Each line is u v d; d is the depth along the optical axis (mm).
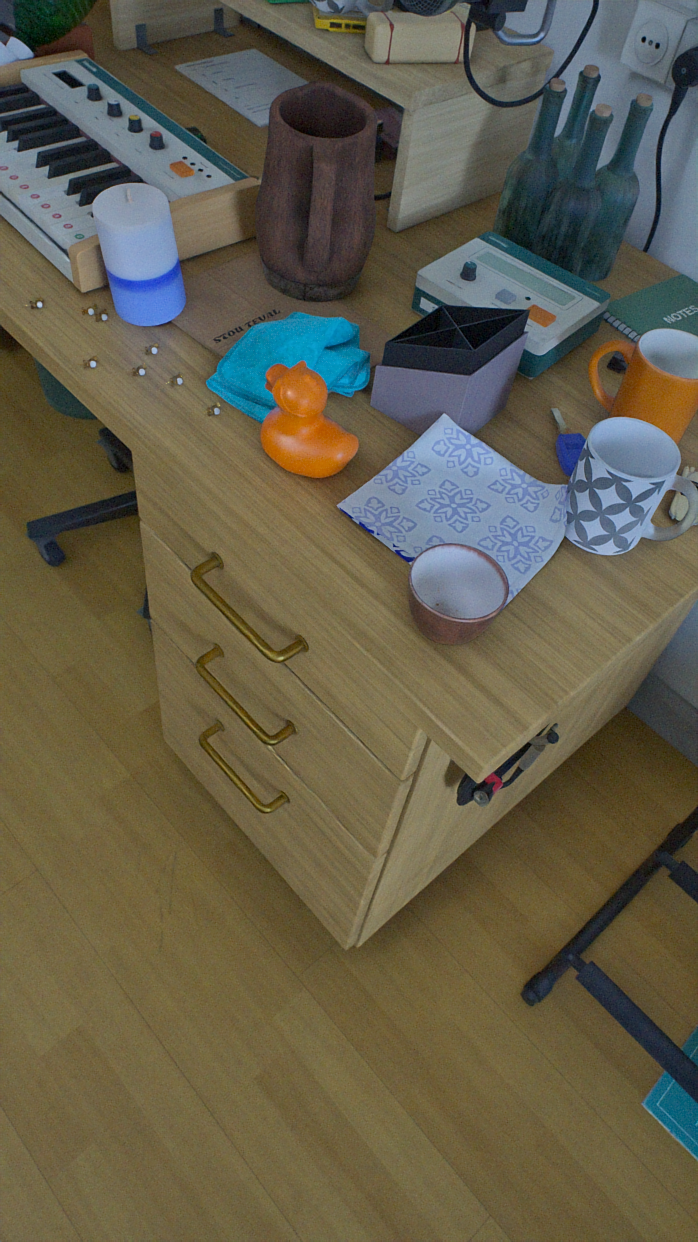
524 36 825
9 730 1455
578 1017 1269
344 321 908
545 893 1377
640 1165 1164
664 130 1010
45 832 1356
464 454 843
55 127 1073
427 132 1026
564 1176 1148
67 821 1370
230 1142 1133
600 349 865
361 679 772
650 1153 1174
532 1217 1117
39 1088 1148
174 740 1321
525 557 785
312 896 1189
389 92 989
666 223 1124
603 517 762
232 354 896
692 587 786
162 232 864
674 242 1129
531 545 794
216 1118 1147
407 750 773
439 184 1099
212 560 868
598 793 1494
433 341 840
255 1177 1113
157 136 1029
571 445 868
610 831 1453
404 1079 1197
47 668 1534
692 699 1495
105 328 928
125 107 1095
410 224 1110
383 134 1228
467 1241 1095
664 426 856
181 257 1005
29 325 918
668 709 1528
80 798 1395
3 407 1926
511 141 1142
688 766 1544
